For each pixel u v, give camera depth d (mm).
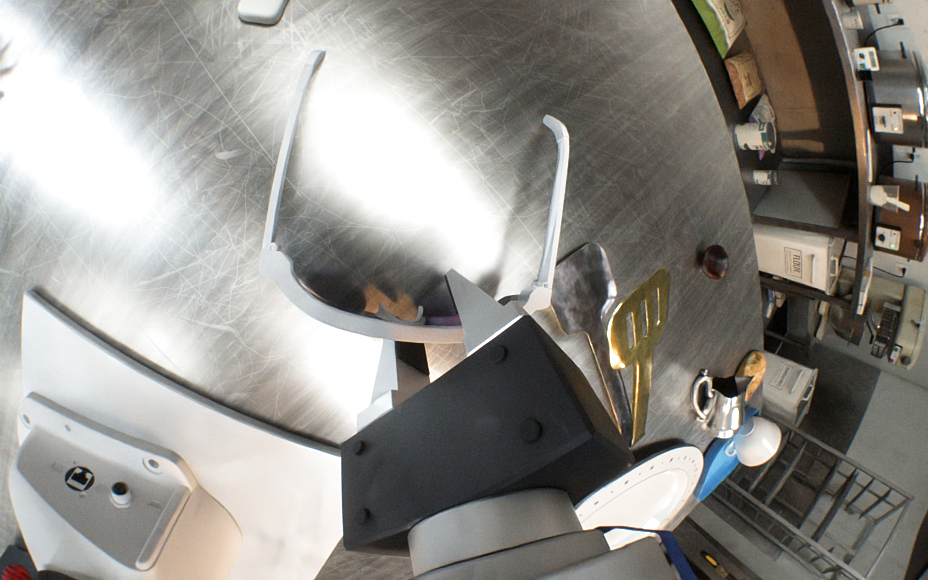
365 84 162
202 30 118
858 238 765
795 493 1358
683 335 315
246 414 183
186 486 158
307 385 193
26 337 100
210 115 136
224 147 144
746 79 997
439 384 111
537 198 215
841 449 1265
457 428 94
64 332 116
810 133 1146
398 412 115
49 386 113
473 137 190
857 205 1081
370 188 178
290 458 191
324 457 199
